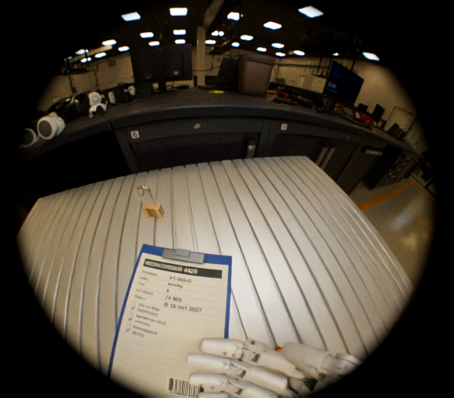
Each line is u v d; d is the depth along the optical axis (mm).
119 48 4716
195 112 462
